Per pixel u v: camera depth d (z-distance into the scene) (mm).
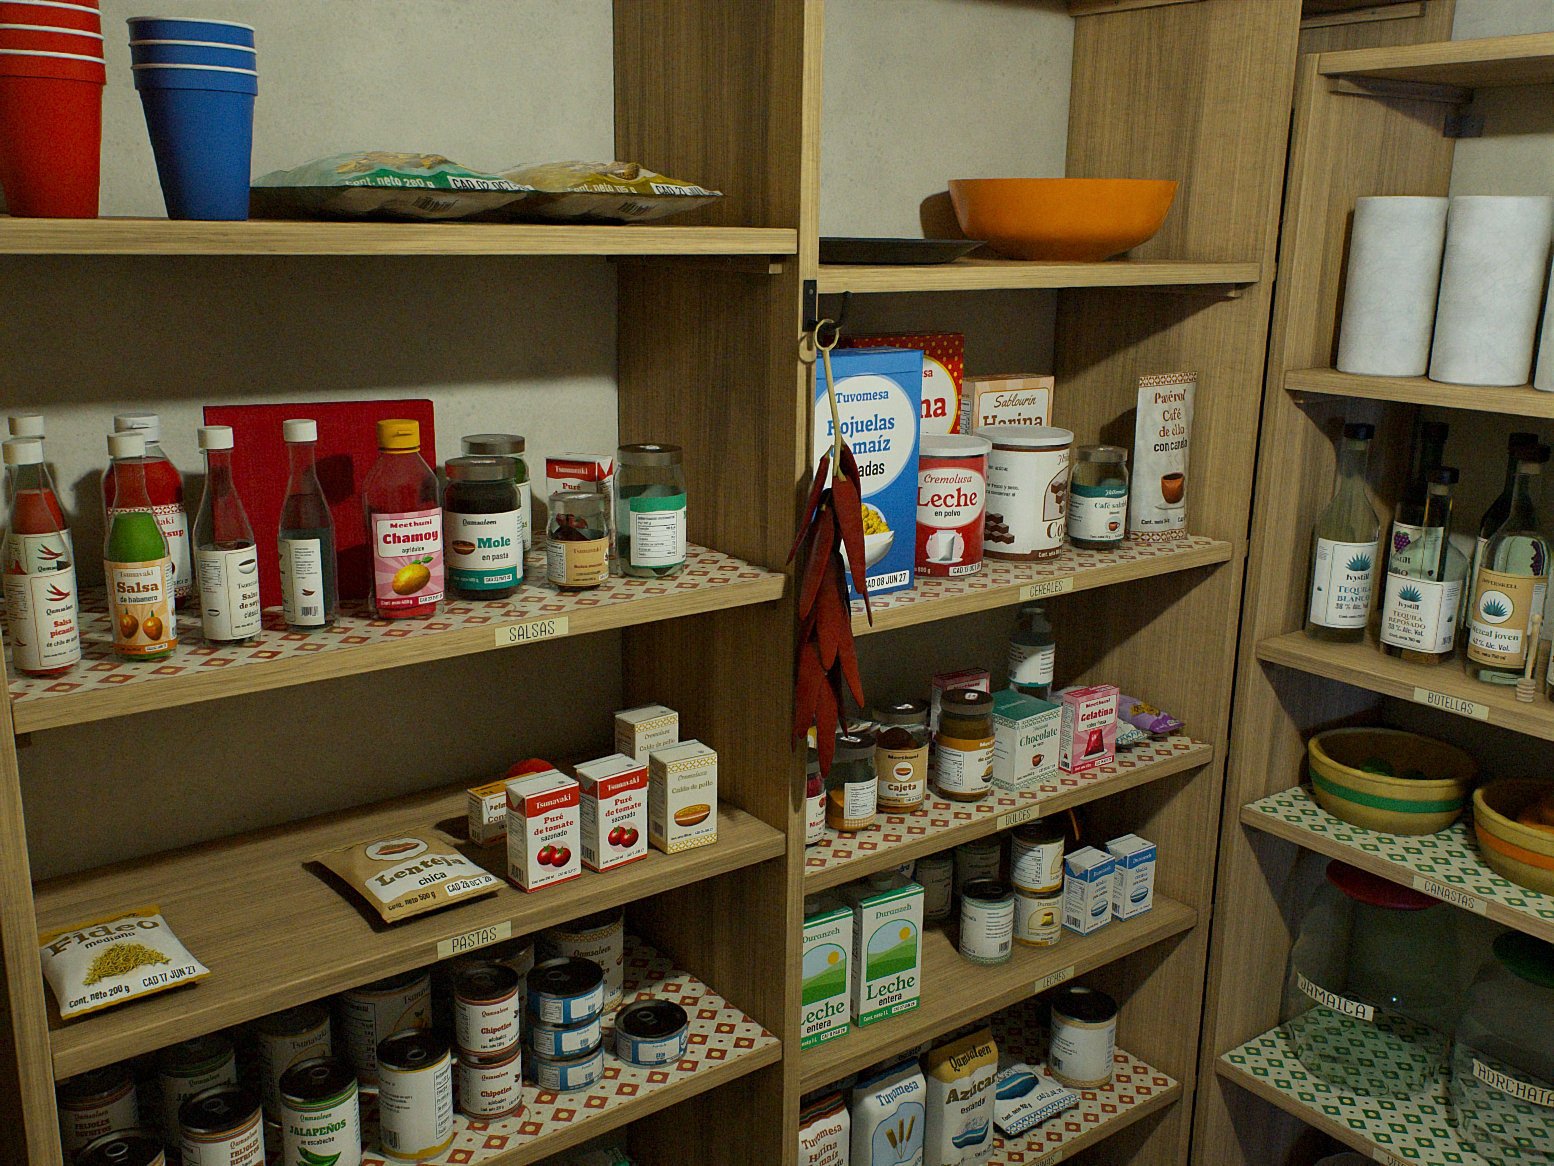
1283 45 1878
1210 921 2621
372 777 1711
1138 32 2050
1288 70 1888
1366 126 1969
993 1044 2041
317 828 1639
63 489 1446
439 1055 1479
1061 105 2157
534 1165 1977
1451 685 1884
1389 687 1918
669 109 1628
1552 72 1845
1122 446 2172
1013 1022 2412
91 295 1425
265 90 1482
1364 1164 2350
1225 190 1974
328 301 1564
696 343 1650
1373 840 2021
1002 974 1985
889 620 1670
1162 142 2043
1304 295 1966
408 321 1621
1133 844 2148
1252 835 2170
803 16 1426
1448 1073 2206
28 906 1160
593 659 1863
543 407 1745
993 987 1951
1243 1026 2267
